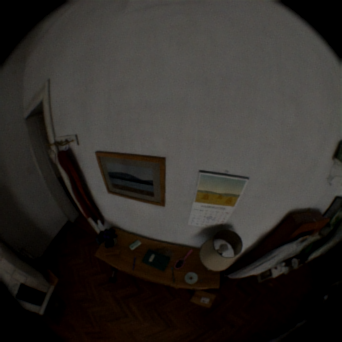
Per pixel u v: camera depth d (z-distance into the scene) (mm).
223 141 415
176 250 868
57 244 1163
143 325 497
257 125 346
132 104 405
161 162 495
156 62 299
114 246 837
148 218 788
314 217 394
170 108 392
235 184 492
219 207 585
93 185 745
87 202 766
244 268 747
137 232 971
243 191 511
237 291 867
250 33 140
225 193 529
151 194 624
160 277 654
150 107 402
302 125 267
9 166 458
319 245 647
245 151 412
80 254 1196
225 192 526
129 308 695
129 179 600
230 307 672
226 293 881
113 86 369
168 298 893
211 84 314
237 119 358
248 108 325
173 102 378
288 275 741
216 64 268
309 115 226
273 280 807
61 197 1421
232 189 509
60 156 567
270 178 440
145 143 488
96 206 892
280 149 360
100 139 523
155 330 447
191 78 317
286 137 325
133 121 444
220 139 414
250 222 620
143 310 704
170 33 217
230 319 498
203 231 749
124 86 366
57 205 1418
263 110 309
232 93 313
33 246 683
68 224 1600
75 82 359
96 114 451
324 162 277
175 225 767
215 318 569
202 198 574
